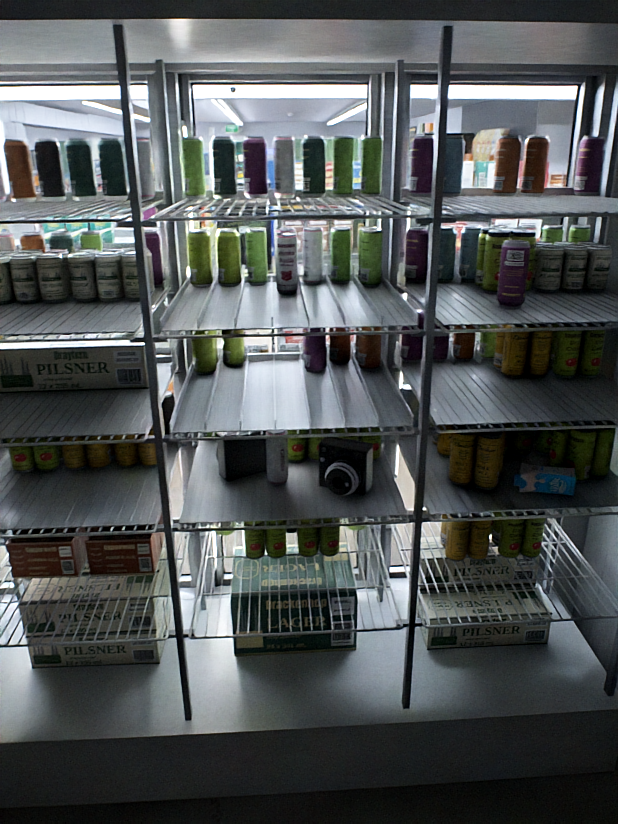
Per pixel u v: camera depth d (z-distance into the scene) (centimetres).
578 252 170.3
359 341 188.1
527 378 183.4
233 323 145.6
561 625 217.8
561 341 179.4
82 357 171.7
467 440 169.0
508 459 189.8
